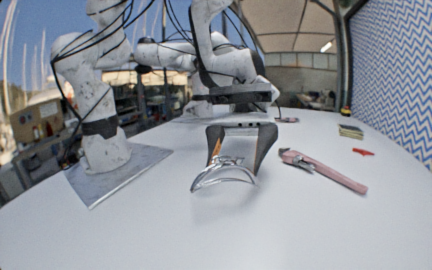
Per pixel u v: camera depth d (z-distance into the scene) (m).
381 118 0.508
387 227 0.103
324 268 0.102
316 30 2.963
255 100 0.274
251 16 2.659
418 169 0.165
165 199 0.257
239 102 0.289
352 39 0.708
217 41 0.451
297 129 0.627
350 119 0.806
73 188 0.242
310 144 0.461
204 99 0.837
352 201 0.192
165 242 0.168
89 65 0.246
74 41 0.187
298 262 0.123
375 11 0.302
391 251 0.061
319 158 0.365
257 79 0.296
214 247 0.164
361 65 0.674
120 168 0.344
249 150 0.450
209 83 0.387
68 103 0.227
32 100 2.536
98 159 0.311
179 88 7.165
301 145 0.459
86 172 0.296
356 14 0.518
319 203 0.213
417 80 0.180
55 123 1.330
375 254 0.078
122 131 0.402
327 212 0.189
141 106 2.509
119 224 0.186
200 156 0.427
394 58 0.306
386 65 0.391
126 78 4.808
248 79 0.358
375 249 0.085
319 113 0.987
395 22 0.189
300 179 0.290
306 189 0.256
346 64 1.109
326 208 0.198
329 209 0.194
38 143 0.851
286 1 1.835
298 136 0.542
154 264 0.132
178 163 0.391
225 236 0.181
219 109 1.200
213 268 0.133
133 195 0.261
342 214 0.174
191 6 0.261
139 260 0.133
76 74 0.226
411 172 0.175
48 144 0.910
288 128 0.646
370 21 0.397
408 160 0.229
